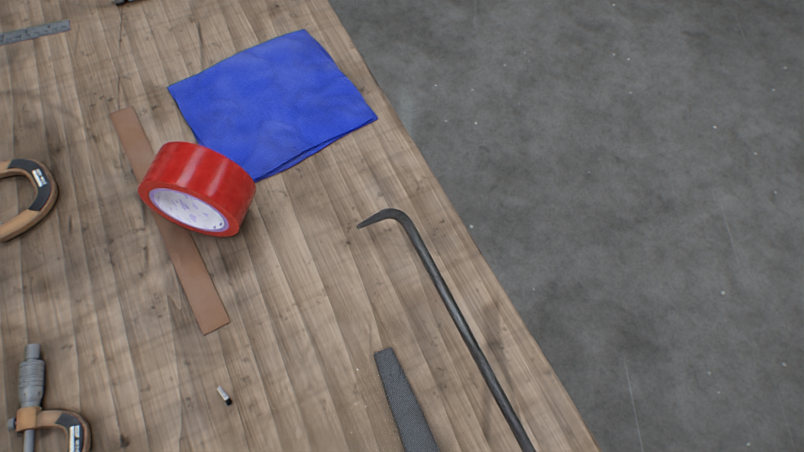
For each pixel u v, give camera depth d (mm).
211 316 478
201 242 512
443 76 1772
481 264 508
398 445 435
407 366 463
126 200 531
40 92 589
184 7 653
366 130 576
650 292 1445
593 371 1346
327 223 524
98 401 445
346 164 556
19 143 558
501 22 1891
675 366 1356
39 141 560
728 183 1608
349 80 599
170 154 450
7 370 454
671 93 1761
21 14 641
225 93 584
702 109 1734
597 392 1323
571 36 1867
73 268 497
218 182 449
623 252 1497
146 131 569
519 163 1623
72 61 610
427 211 533
